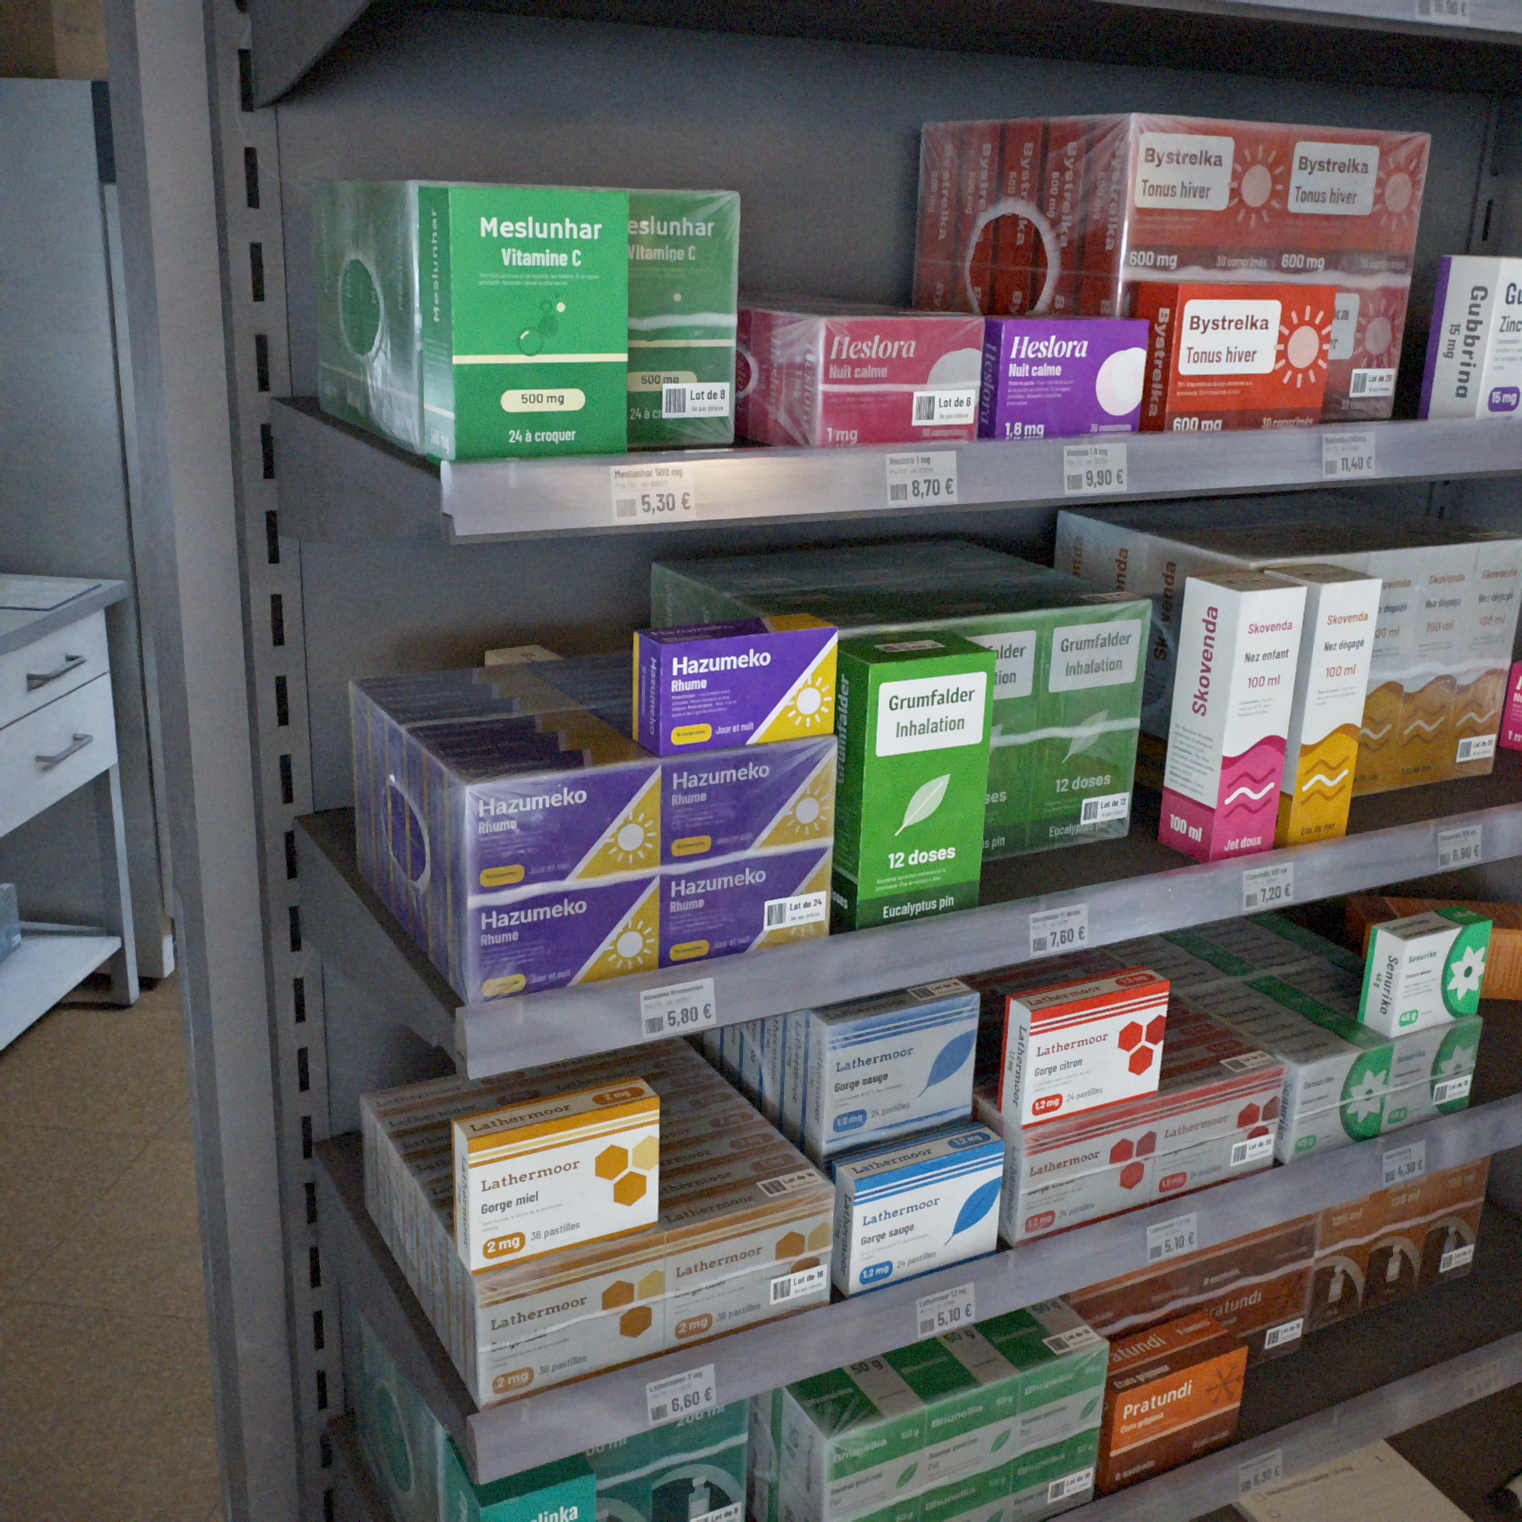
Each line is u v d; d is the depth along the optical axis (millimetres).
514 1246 878
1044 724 1019
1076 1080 1035
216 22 919
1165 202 938
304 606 1036
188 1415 2469
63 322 3322
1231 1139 1115
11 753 3082
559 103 1021
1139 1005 1042
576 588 1117
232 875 1092
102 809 3523
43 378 3361
